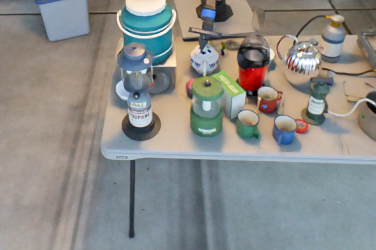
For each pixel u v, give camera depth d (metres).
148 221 2.072
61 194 2.240
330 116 1.650
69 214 2.138
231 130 1.630
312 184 2.170
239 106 1.661
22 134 2.624
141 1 1.718
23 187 2.296
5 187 2.306
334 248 1.893
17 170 2.395
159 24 1.679
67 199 2.212
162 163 2.355
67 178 2.322
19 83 3.043
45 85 3.001
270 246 1.923
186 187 2.215
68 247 1.995
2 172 2.392
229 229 2.005
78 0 3.285
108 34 3.482
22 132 2.638
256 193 2.153
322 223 1.993
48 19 3.310
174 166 2.332
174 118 1.707
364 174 2.195
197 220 2.056
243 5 2.330
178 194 2.184
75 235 2.042
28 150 2.512
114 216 2.109
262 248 1.918
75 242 2.013
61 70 3.130
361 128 1.578
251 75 1.720
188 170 2.303
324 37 1.874
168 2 3.841
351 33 3.236
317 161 1.513
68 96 2.884
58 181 2.311
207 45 1.931
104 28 3.563
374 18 3.368
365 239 1.915
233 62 1.975
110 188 2.247
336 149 1.517
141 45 1.482
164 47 1.763
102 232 2.044
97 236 2.029
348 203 2.067
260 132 1.611
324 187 2.151
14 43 3.482
